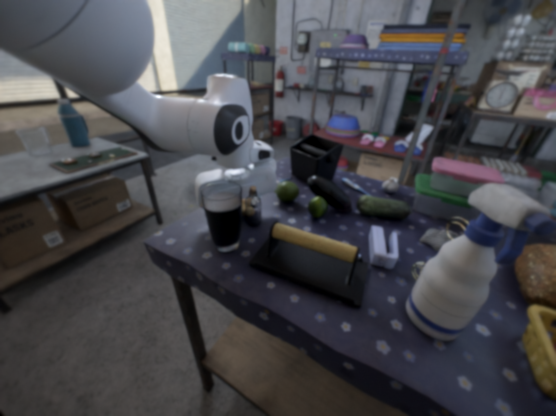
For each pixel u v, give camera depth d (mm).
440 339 347
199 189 503
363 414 669
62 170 1207
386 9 2825
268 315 391
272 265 452
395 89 2961
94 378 906
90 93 223
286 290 414
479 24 3935
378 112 3089
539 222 216
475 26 3967
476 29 3976
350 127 2167
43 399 841
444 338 344
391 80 2882
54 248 1298
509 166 2062
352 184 779
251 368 755
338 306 392
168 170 2600
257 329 867
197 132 365
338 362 344
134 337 1043
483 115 1551
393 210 602
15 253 1167
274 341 833
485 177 562
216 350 796
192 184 2341
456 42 1541
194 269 453
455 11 1337
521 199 240
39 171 1203
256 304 394
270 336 847
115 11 159
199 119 360
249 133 487
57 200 1378
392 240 507
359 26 3002
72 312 1129
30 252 1215
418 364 320
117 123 4266
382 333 355
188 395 874
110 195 1532
